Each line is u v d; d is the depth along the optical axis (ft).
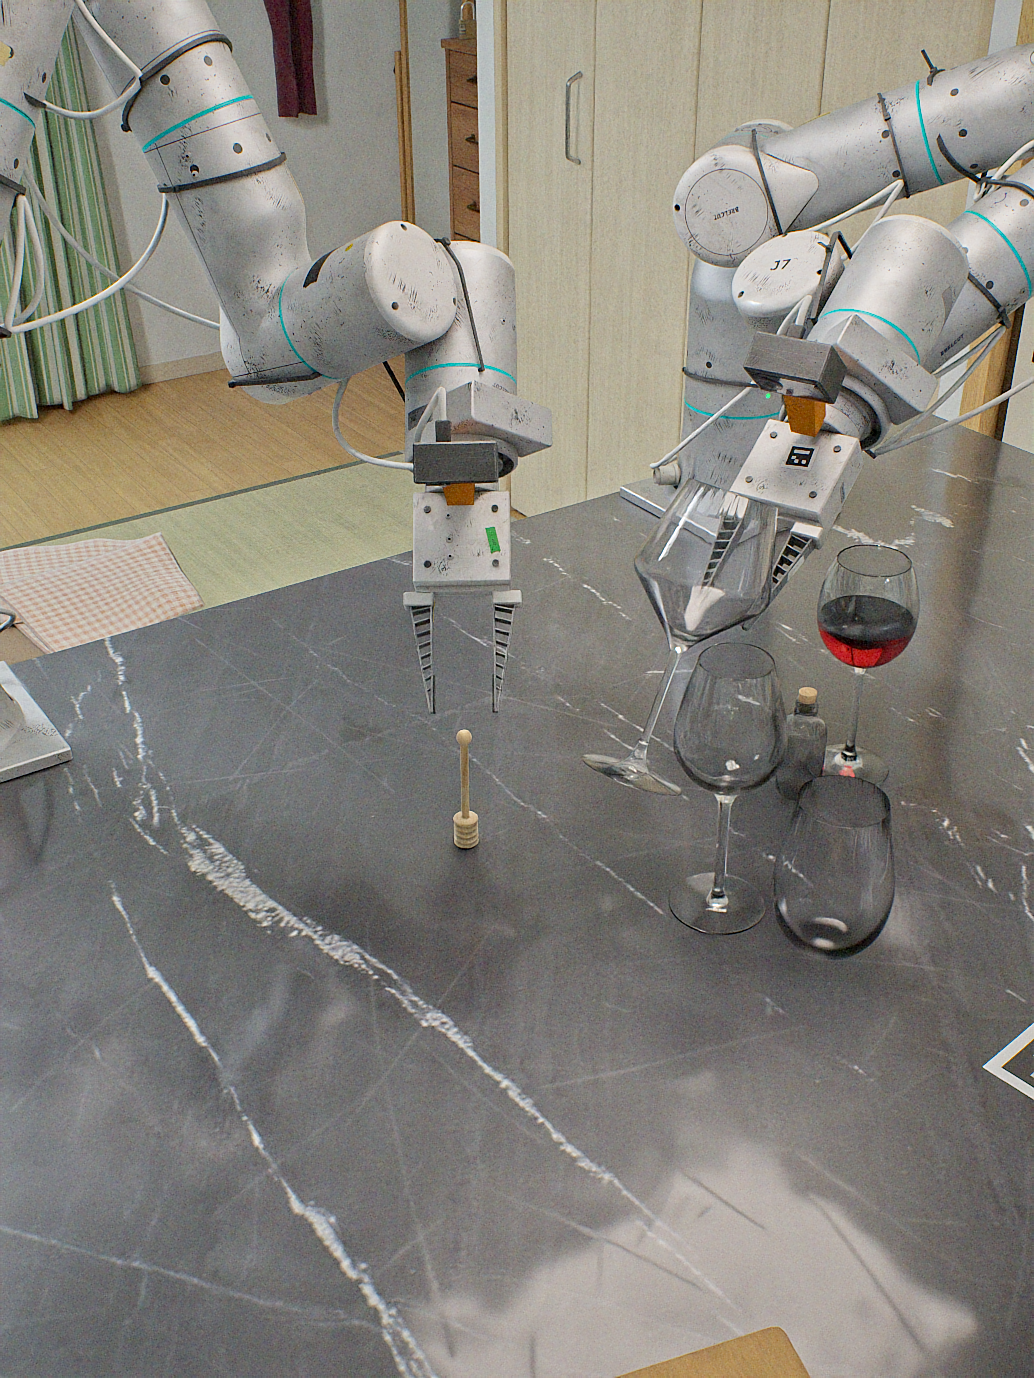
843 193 4.939
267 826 4.167
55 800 4.279
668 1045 3.433
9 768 4.347
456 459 3.840
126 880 3.963
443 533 4.146
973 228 4.552
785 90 8.778
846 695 4.754
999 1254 2.940
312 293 4.056
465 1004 3.552
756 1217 3.019
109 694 4.780
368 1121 3.242
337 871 3.992
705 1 9.116
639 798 4.274
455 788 4.321
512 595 4.139
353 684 4.827
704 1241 2.970
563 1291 2.872
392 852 4.062
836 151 4.880
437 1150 3.172
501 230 11.654
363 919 3.822
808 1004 3.547
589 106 10.355
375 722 4.629
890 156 4.820
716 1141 3.189
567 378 11.556
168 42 3.943
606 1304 2.847
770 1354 2.739
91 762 4.446
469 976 3.636
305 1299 2.860
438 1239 2.977
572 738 4.546
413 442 4.162
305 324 4.094
